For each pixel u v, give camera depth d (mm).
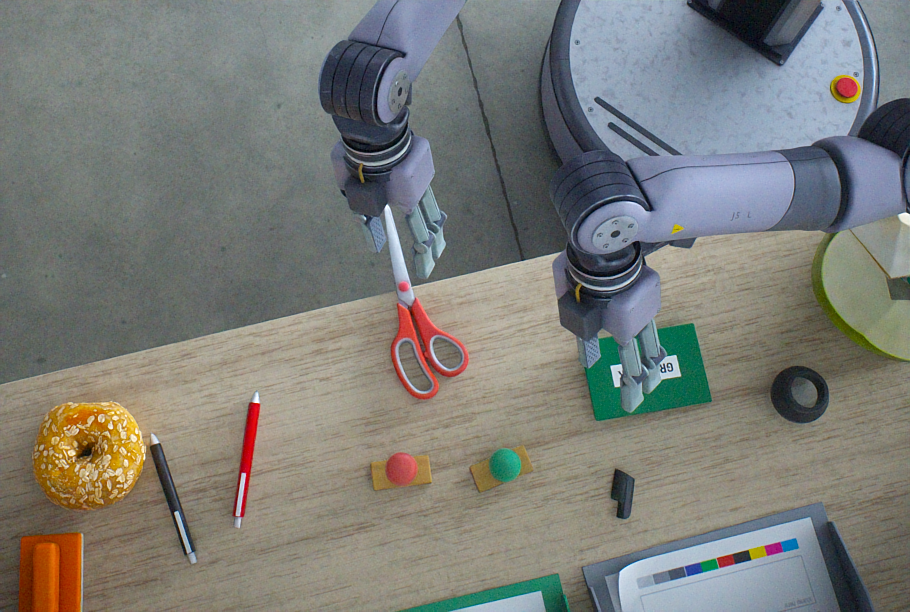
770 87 2291
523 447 1479
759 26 2261
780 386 1481
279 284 2436
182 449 1489
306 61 2567
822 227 1226
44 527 1461
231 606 1440
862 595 1418
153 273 2438
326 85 1255
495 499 1478
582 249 1168
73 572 1432
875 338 1434
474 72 2566
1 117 2524
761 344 1534
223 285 2433
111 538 1459
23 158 2500
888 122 1260
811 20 2322
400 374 1506
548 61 2355
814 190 1203
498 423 1503
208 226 2466
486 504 1476
